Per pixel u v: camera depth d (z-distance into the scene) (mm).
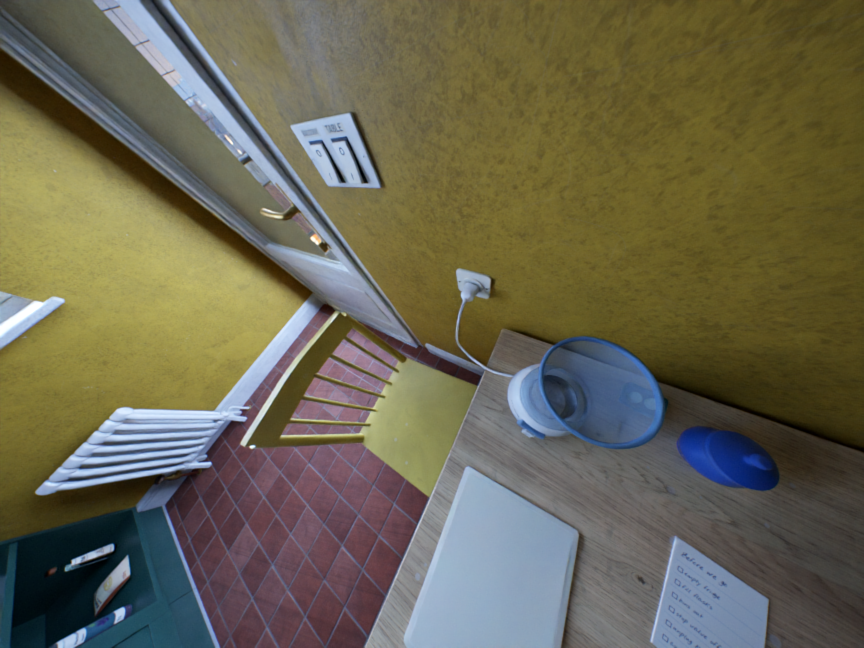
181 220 926
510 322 496
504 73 150
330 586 871
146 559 944
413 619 296
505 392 434
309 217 485
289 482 1132
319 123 258
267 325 1451
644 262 220
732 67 105
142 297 901
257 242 1058
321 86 221
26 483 782
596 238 224
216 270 1101
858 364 197
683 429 336
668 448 329
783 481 280
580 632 259
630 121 140
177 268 968
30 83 567
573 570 285
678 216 172
